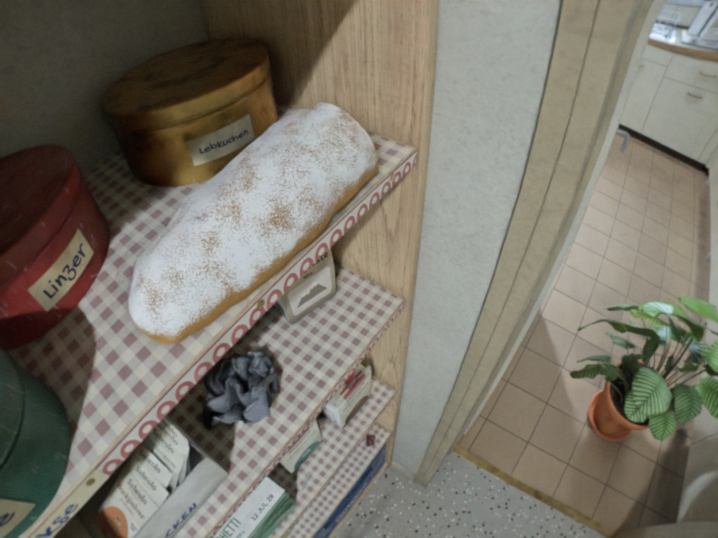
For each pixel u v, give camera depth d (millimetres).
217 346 294
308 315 622
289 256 319
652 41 2305
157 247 275
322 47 404
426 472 1291
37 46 325
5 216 262
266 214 296
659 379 1065
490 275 526
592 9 236
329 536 1277
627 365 1372
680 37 2349
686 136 2583
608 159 2748
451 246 536
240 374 543
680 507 1193
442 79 378
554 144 339
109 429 243
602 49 252
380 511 1408
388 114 419
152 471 430
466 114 391
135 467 435
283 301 560
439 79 381
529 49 302
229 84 350
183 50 435
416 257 576
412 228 519
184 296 268
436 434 990
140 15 398
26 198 275
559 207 380
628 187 2540
